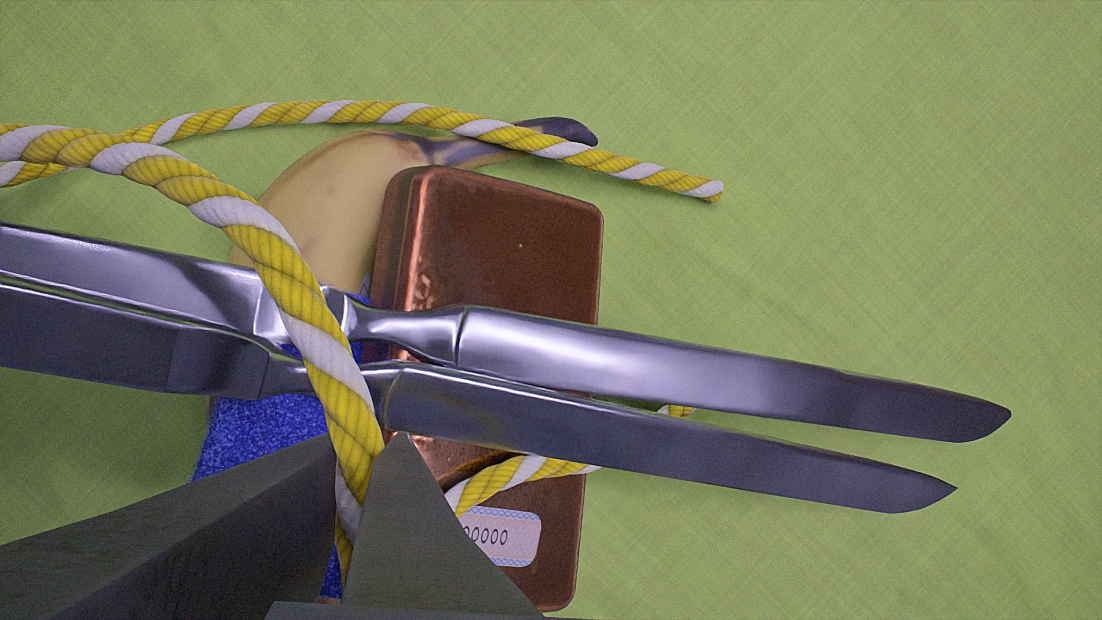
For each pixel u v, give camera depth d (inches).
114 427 8.43
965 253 8.66
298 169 7.30
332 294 6.04
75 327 5.14
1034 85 8.57
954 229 8.64
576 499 7.28
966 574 8.92
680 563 8.78
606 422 6.84
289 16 8.21
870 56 8.48
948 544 8.89
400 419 6.23
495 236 6.88
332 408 3.55
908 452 8.79
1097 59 8.58
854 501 8.26
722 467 7.47
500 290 6.89
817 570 8.85
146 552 2.25
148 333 5.31
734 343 8.63
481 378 6.36
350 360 3.63
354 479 3.56
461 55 8.31
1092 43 8.56
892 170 8.57
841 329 8.67
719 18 8.38
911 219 8.61
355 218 7.25
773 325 8.63
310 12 8.21
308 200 7.14
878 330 8.68
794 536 8.81
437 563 2.31
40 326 5.07
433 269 6.55
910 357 8.72
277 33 8.22
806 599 8.86
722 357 7.34
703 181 8.21
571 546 7.24
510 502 6.90
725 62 8.42
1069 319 8.76
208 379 5.59
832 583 8.86
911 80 8.51
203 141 8.26
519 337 6.61
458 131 7.71
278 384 5.74
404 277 6.45
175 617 2.36
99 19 8.13
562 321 6.78
